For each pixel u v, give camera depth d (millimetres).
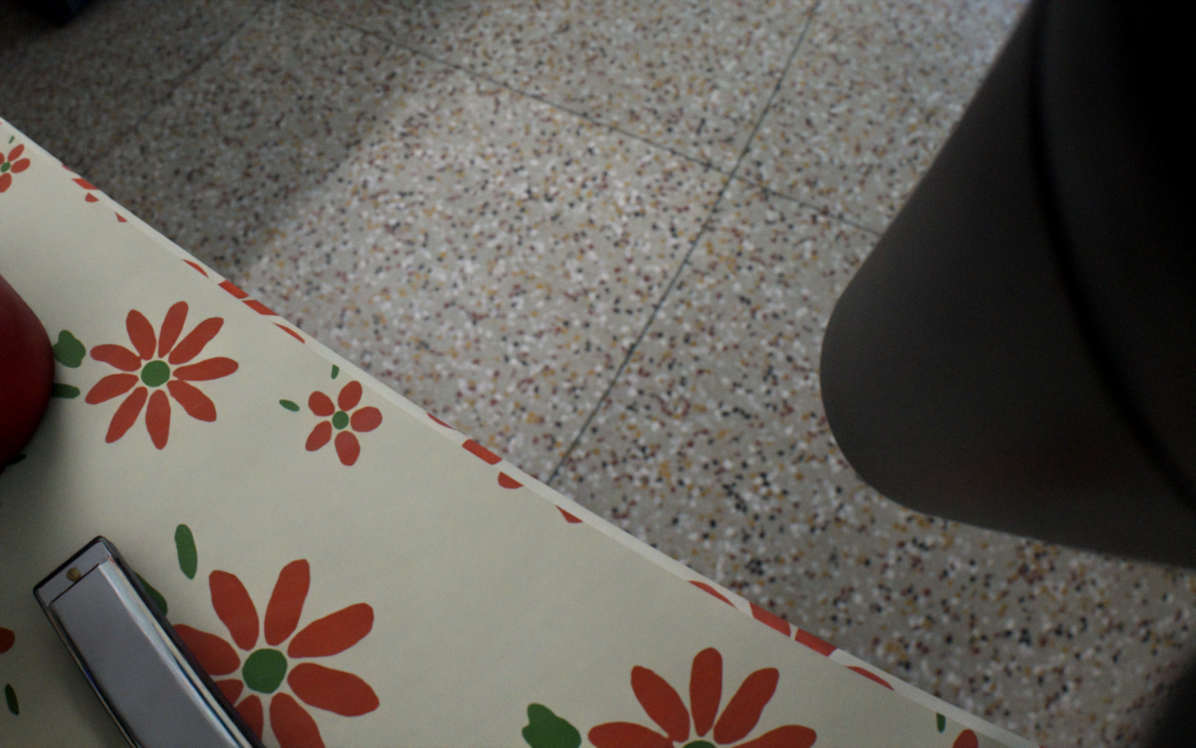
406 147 1325
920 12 1242
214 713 180
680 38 1342
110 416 268
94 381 280
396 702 187
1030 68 57
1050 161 51
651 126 1233
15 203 351
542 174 1223
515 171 1240
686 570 196
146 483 248
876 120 1126
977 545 701
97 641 198
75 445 263
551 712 177
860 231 1014
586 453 920
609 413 947
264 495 238
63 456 261
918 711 148
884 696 154
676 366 965
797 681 164
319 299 1166
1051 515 65
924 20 1228
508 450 948
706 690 170
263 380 266
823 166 1101
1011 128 60
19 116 1612
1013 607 640
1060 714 542
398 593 209
